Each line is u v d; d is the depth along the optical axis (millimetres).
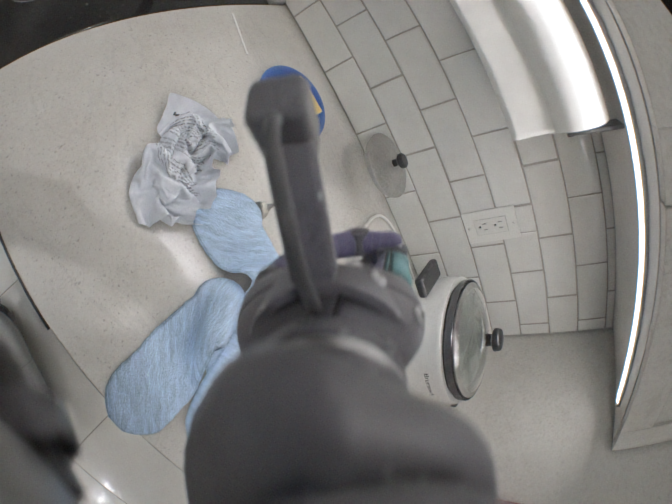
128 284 310
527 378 584
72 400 816
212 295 370
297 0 522
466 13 248
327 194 571
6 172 196
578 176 445
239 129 442
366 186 664
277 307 81
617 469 275
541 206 520
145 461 974
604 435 353
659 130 132
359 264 99
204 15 394
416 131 583
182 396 328
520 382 586
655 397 229
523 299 647
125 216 313
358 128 645
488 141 516
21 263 213
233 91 437
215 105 413
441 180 614
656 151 151
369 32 506
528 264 598
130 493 873
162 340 322
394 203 704
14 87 184
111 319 289
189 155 340
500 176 540
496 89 284
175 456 311
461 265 696
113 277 297
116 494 824
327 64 590
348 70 576
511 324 699
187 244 371
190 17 375
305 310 78
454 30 426
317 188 72
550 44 212
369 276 87
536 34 215
